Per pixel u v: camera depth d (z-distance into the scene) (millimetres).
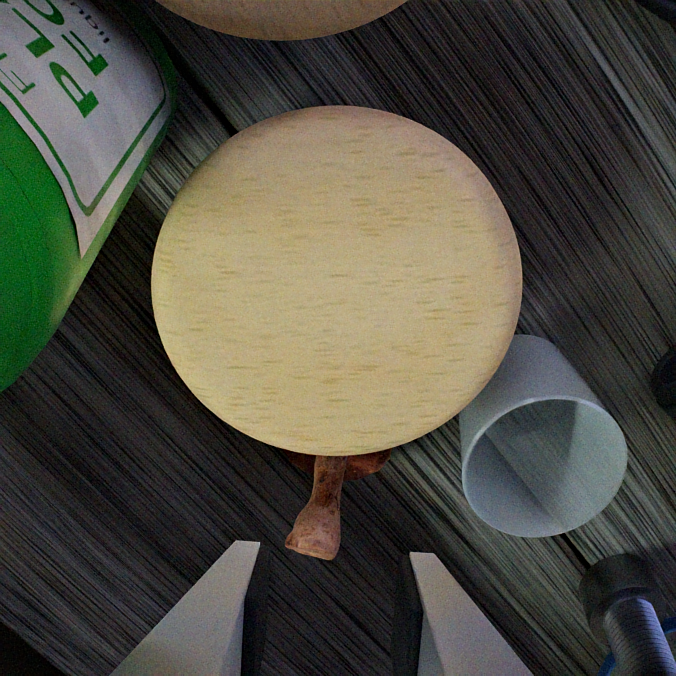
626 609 349
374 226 248
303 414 272
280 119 246
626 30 284
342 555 367
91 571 317
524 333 328
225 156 245
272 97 293
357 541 364
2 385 160
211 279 255
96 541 330
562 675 398
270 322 259
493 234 252
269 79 291
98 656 297
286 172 243
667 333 329
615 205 309
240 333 261
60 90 181
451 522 361
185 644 126
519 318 326
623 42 286
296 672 393
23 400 337
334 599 376
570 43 286
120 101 214
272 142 242
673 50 287
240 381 268
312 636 385
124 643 308
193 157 301
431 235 250
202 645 126
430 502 357
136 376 333
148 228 311
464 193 247
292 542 299
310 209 247
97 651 297
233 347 263
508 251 255
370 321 259
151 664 117
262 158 242
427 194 246
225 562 166
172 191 305
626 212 310
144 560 348
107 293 320
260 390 269
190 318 260
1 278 143
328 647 387
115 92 213
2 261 143
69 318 324
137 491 354
